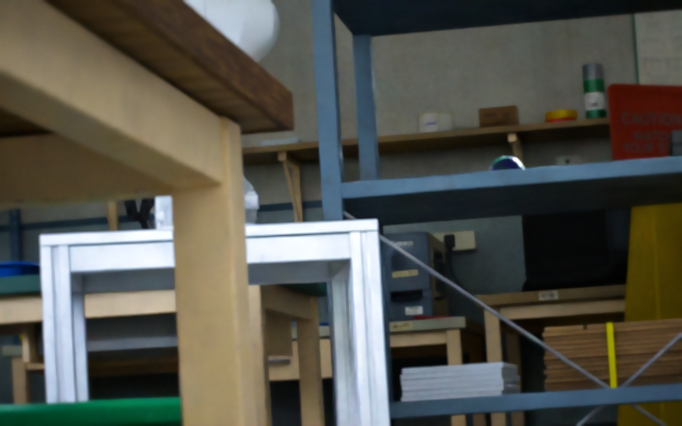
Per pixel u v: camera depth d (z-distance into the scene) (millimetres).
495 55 5908
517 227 5837
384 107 5950
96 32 1147
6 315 3252
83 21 1115
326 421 5871
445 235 5806
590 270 5089
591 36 5863
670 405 4507
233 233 1457
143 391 5982
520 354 5727
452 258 5860
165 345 3305
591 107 5737
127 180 1478
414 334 5170
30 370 5406
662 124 4729
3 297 3256
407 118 5933
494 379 3215
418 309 5357
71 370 2517
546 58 5879
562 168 3087
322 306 5913
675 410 4510
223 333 1446
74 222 6083
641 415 4576
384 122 5945
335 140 3155
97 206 6075
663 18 5827
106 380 6006
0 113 1406
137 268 2545
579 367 3053
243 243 1490
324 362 5186
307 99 5995
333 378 3112
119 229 6054
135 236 2548
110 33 1153
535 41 5891
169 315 3310
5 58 968
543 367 5775
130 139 1211
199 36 1240
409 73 5948
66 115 1107
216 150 1442
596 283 5110
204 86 1349
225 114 1473
